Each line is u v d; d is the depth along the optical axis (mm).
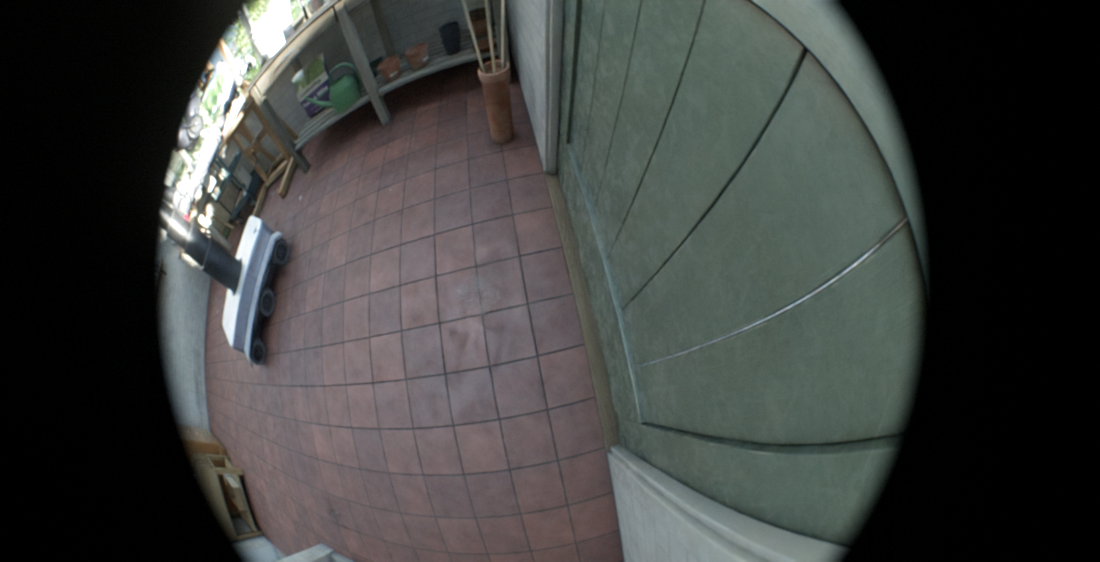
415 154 1077
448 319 845
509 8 990
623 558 574
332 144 1183
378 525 584
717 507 202
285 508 462
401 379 780
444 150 1075
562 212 960
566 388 780
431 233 943
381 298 866
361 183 1043
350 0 409
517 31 918
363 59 753
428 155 1070
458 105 1182
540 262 904
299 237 968
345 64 752
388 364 794
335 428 701
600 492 672
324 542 465
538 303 861
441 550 581
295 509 490
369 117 1225
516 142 1077
